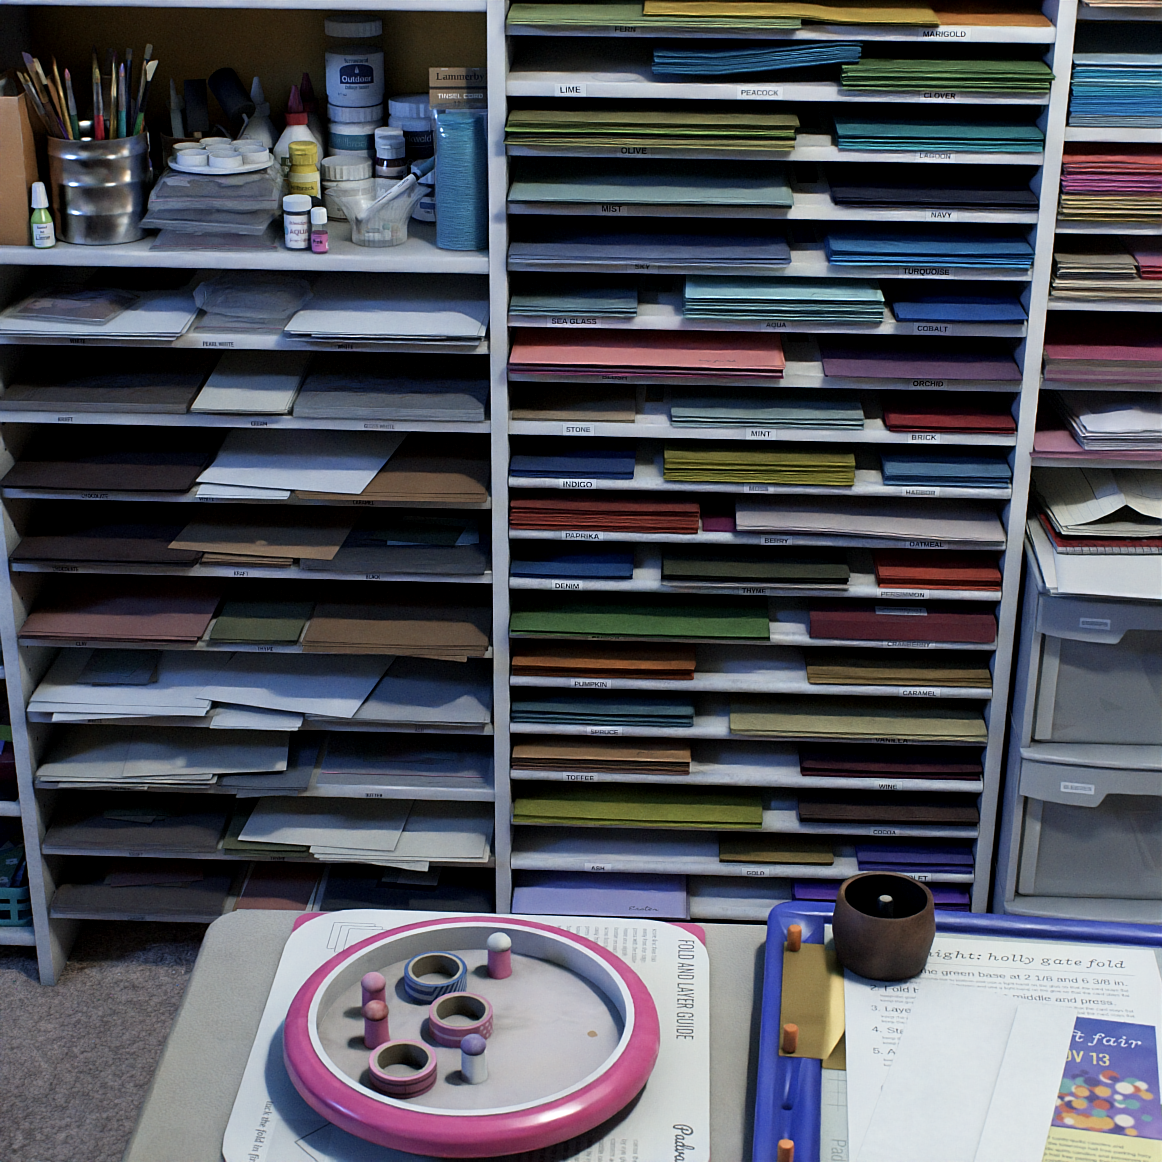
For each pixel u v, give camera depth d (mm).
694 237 2392
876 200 2290
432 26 2531
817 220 2501
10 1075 2590
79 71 2571
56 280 2572
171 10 2537
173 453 2562
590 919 1565
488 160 2297
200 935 2871
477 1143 1291
